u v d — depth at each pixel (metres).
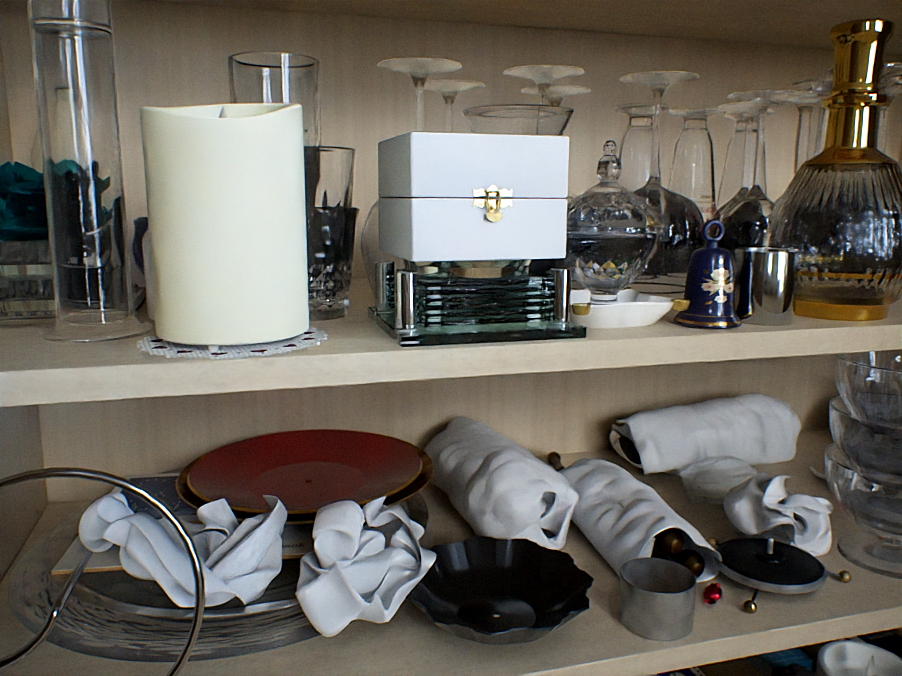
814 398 1.097
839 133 0.587
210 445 0.868
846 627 0.612
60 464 0.827
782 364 1.071
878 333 0.567
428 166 0.463
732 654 0.584
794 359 1.075
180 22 0.782
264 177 0.443
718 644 0.579
